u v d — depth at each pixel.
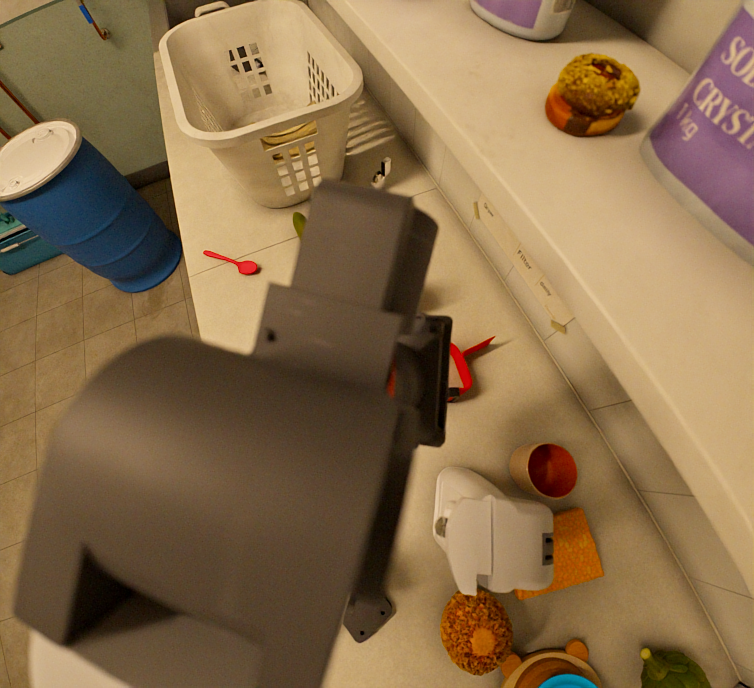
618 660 0.416
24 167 1.096
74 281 1.759
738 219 0.157
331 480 0.055
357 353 0.108
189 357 0.072
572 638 0.430
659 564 0.463
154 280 1.711
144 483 0.054
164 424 0.058
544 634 0.434
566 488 0.456
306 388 0.071
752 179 0.142
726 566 0.379
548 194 0.185
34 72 1.303
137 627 0.062
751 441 0.129
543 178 0.190
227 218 0.742
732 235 0.164
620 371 0.158
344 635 0.438
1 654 1.050
